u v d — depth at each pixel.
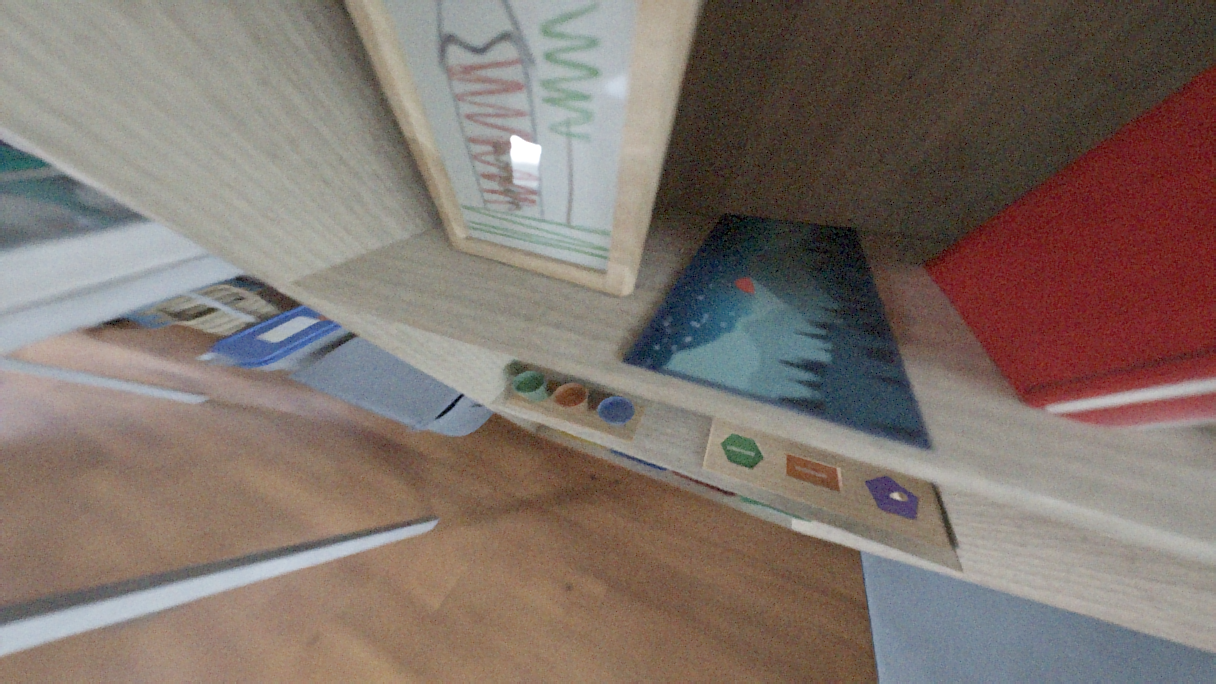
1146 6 0.117
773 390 0.105
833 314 0.140
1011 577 0.257
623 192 0.108
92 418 0.839
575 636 0.500
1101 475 0.084
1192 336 0.075
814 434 0.095
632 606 0.529
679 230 0.232
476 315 0.144
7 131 0.093
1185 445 0.090
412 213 0.219
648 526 0.626
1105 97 0.139
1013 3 0.126
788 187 0.222
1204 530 0.073
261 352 0.800
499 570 0.569
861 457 0.099
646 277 0.173
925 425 0.094
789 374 0.111
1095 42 0.128
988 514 0.292
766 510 0.585
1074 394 0.092
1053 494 0.080
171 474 0.715
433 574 0.565
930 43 0.143
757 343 0.124
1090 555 0.223
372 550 0.595
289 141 0.148
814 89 0.171
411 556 0.587
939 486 0.347
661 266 0.184
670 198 0.264
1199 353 0.073
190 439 0.787
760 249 0.198
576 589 0.547
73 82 0.098
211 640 0.498
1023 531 0.263
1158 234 0.090
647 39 0.074
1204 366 0.072
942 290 0.160
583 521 0.634
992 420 0.098
